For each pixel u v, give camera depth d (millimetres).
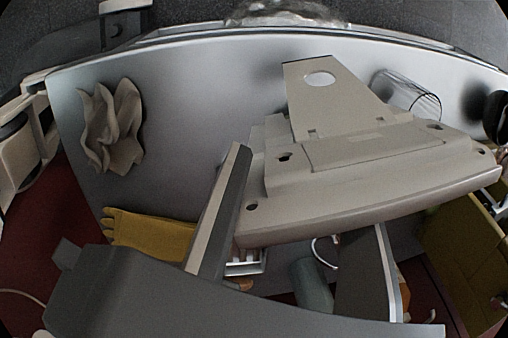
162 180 378
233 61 298
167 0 821
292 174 94
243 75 310
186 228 422
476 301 342
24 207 723
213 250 61
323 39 295
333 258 576
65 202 759
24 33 696
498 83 363
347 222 84
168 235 420
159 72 289
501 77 354
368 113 141
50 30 745
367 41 301
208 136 350
